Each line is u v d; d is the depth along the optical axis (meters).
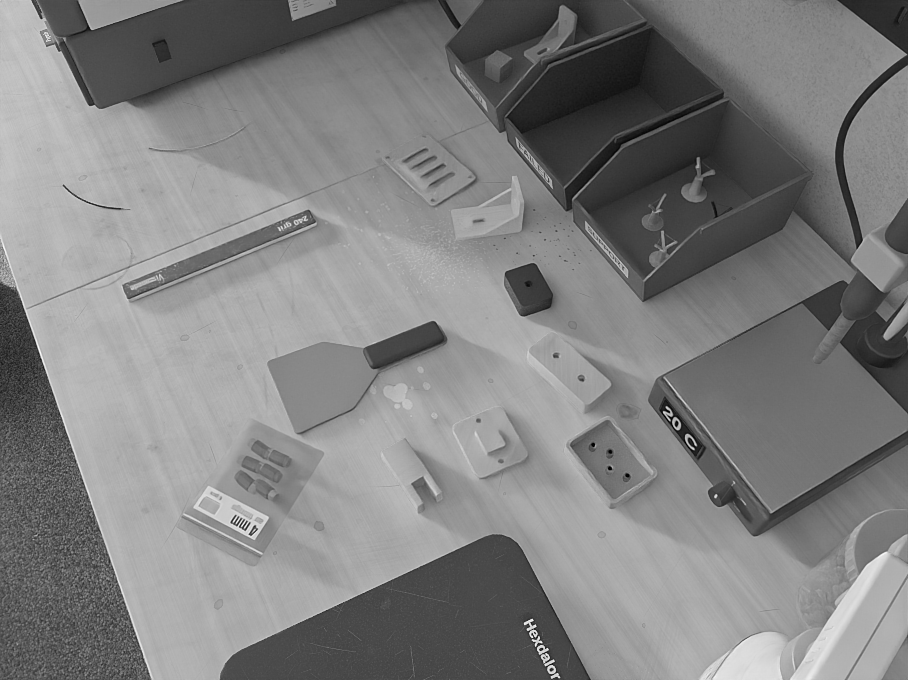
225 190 0.785
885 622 0.353
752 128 0.727
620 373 0.676
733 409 0.606
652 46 0.803
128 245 0.751
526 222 0.761
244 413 0.659
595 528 0.607
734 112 0.738
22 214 0.772
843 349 0.632
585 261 0.737
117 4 0.752
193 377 0.677
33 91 0.860
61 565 1.405
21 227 0.763
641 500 0.618
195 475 0.632
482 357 0.685
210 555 0.599
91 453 0.642
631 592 0.582
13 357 1.625
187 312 0.711
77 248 0.750
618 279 0.726
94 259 0.743
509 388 0.669
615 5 0.828
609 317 0.705
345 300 0.717
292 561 0.596
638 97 0.842
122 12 0.760
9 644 1.338
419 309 0.711
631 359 0.683
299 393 0.665
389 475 0.630
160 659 0.561
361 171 0.797
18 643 1.338
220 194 0.782
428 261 0.738
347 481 0.628
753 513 0.579
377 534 0.606
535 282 0.705
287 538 0.605
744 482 0.580
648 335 0.695
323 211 0.770
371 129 0.826
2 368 1.612
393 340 0.681
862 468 0.600
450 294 0.719
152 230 0.760
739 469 0.581
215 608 0.579
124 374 0.679
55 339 0.698
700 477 0.627
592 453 0.635
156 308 0.714
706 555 0.595
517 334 0.696
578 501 0.618
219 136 0.823
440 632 0.551
